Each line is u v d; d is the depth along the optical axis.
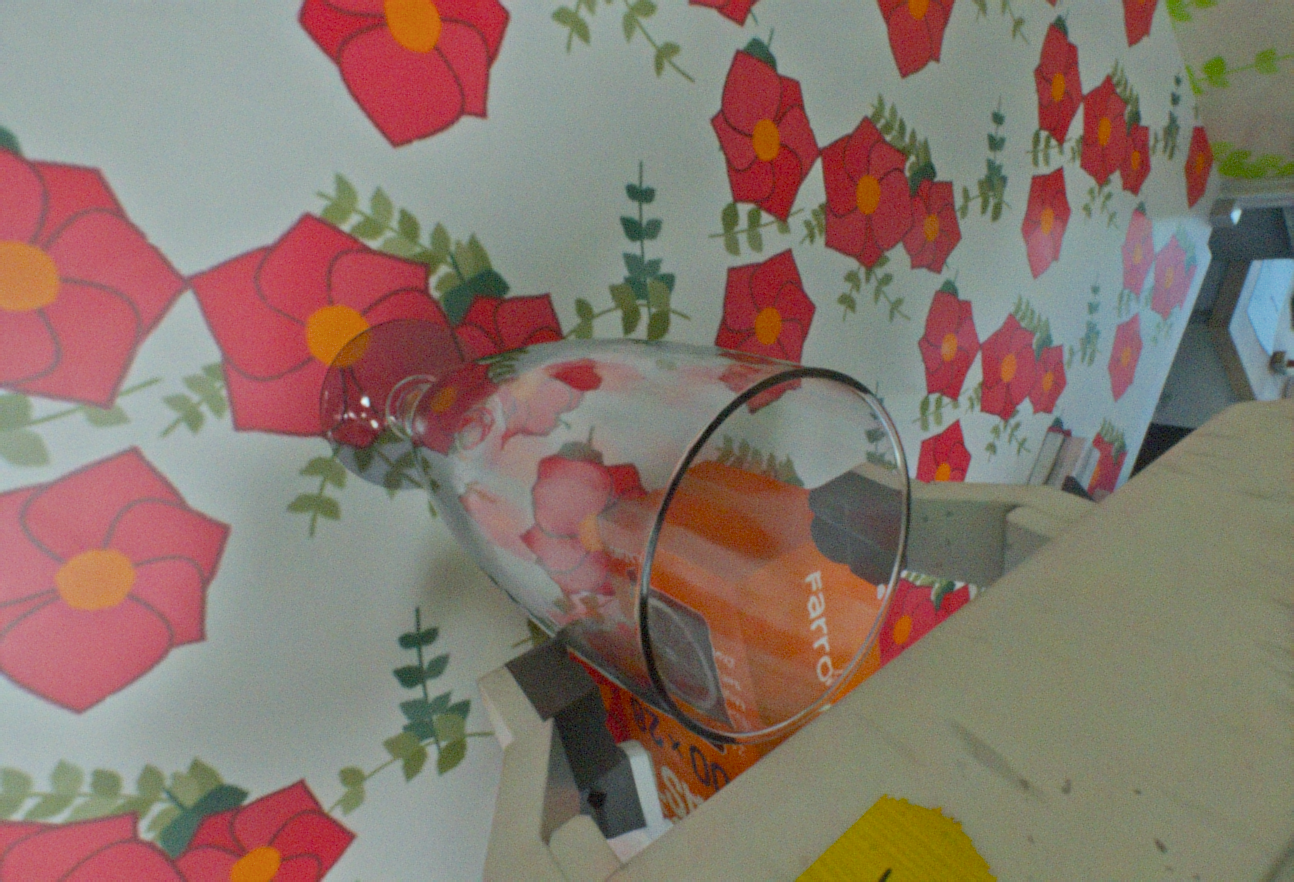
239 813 0.237
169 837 0.226
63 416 0.193
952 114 0.405
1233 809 0.066
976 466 0.488
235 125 0.204
